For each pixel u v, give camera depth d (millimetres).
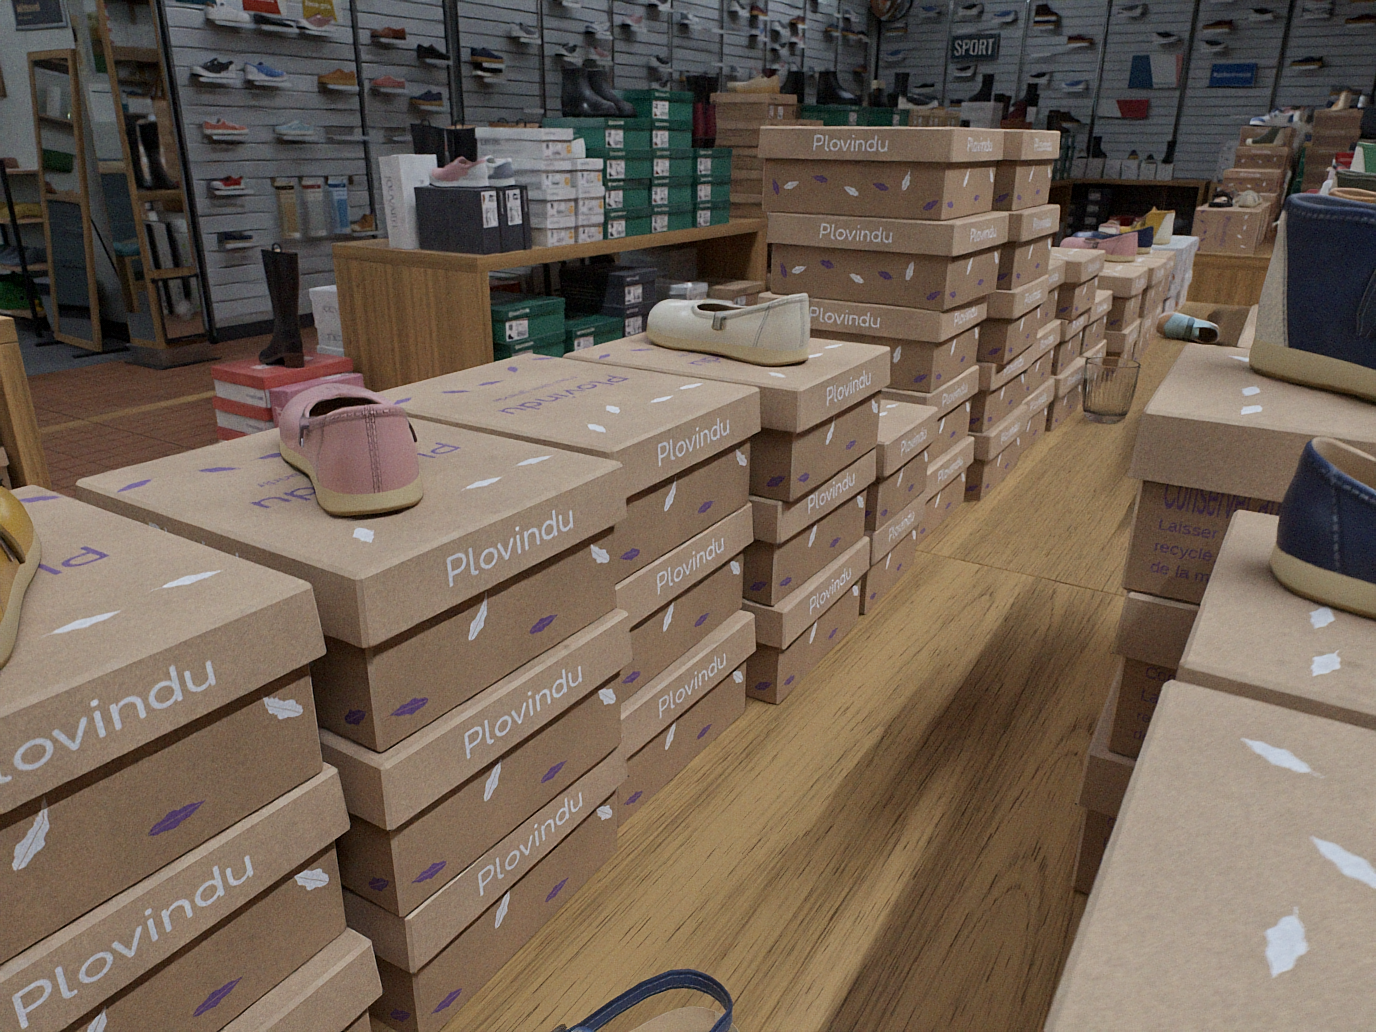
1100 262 1523
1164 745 280
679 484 614
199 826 359
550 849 534
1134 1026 191
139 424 4387
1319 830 247
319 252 6557
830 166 998
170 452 4011
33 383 5071
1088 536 1111
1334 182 1222
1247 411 481
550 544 476
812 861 607
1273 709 299
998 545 1083
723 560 684
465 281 3624
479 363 3709
